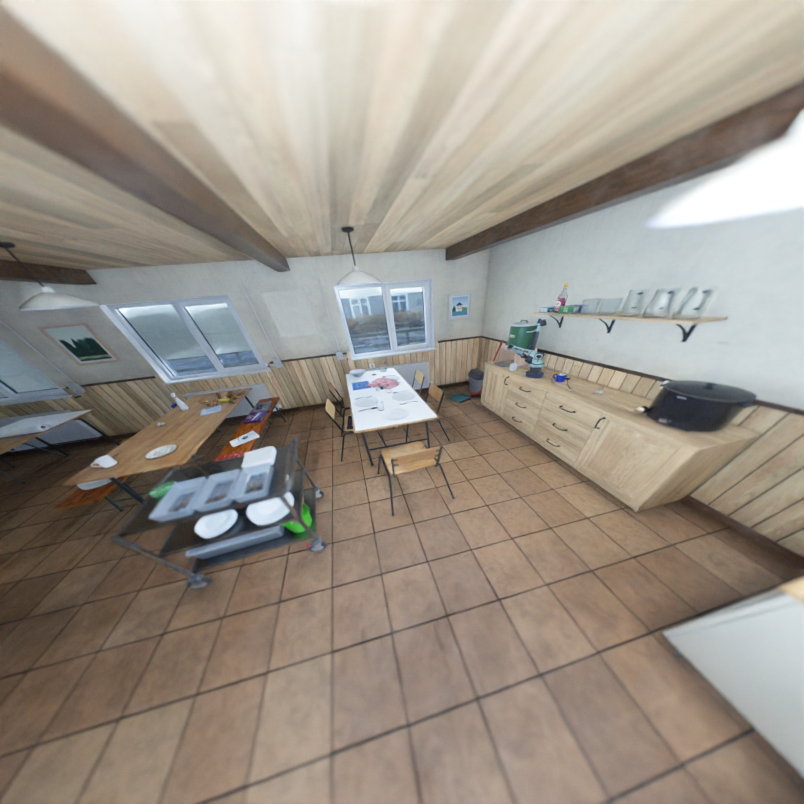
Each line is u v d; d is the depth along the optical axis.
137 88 0.540
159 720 1.005
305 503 1.806
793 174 0.386
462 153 0.913
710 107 0.777
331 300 2.968
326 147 0.806
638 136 0.905
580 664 1.053
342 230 1.720
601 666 1.043
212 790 0.848
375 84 0.584
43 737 0.989
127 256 1.965
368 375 3.298
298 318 3.007
